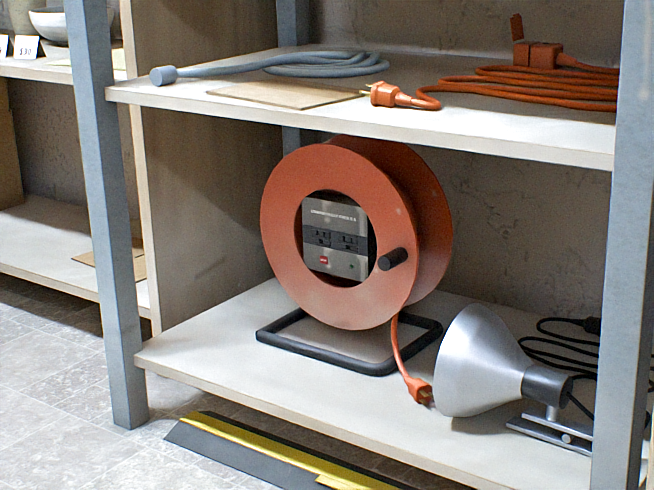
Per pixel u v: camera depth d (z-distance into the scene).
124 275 1.386
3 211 2.124
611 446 0.969
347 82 1.285
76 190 2.195
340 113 1.099
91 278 1.728
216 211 1.638
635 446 0.969
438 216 1.380
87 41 1.258
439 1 1.511
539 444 1.169
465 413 1.189
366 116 1.080
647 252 0.887
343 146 1.445
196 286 1.631
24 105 2.217
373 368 1.339
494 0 1.455
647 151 0.859
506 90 1.179
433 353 1.409
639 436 0.975
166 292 1.574
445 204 1.367
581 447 1.145
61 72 1.550
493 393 1.162
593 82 1.212
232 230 1.681
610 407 0.957
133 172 2.060
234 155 1.650
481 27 1.481
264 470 1.333
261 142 1.703
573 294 1.521
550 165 1.480
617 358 0.936
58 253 1.857
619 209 0.890
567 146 0.929
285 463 1.334
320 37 1.666
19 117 2.242
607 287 0.921
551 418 1.160
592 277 1.493
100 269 1.383
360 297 1.386
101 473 1.348
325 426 1.232
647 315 0.921
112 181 1.336
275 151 1.739
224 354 1.423
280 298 1.619
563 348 1.414
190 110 1.211
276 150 1.741
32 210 2.126
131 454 1.392
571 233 1.492
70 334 1.789
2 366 1.671
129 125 2.024
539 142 0.947
